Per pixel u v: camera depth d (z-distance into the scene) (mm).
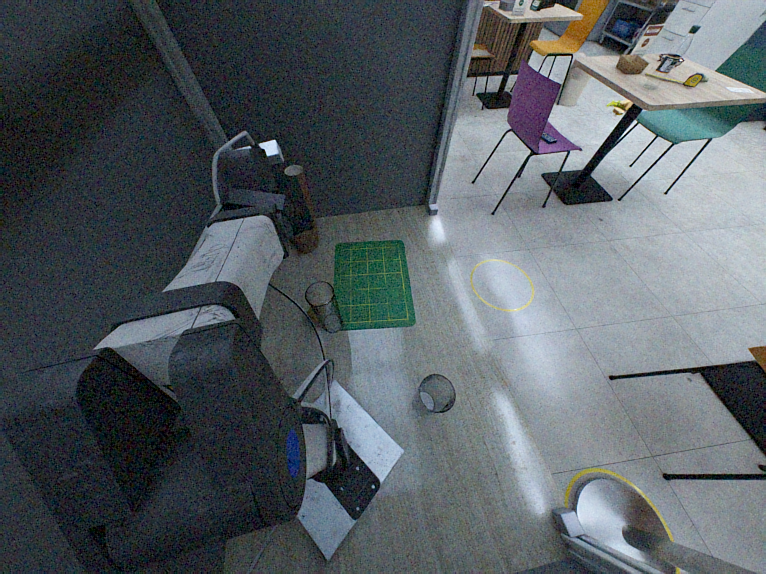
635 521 901
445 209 1879
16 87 224
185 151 458
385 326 612
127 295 301
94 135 290
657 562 850
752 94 1245
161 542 113
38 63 244
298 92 527
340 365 563
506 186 2028
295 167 642
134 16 382
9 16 227
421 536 411
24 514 189
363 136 628
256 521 121
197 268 174
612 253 1639
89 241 266
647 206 1889
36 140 233
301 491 150
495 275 1546
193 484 118
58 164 248
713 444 1062
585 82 2630
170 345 121
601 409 1137
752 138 2420
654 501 962
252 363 123
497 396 527
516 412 510
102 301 270
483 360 568
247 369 116
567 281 1520
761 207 1878
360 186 751
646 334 1332
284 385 540
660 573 284
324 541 398
